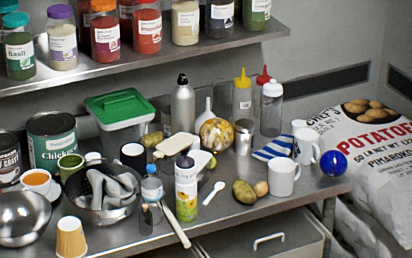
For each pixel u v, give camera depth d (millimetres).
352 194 2659
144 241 2254
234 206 2382
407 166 2601
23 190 2353
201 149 2659
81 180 2415
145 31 2379
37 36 2500
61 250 2193
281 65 2952
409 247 2439
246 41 2509
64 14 2258
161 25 2413
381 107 2937
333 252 2874
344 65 3073
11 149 2450
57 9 2282
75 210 2282
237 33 2537
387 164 2614
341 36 3002
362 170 2623
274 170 2377
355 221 2711
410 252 2576
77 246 2187
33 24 2490
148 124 2810
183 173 2237
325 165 2447
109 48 2352
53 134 2450
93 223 2331
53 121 2519
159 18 2382
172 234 2282
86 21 2434
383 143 2725
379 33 3069
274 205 2391
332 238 2890
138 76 2729
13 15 2253
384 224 2510
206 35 2530
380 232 2614
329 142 2778
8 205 2355
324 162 2450
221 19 2468
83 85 2660
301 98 3064
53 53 2314
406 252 2576
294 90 3022
